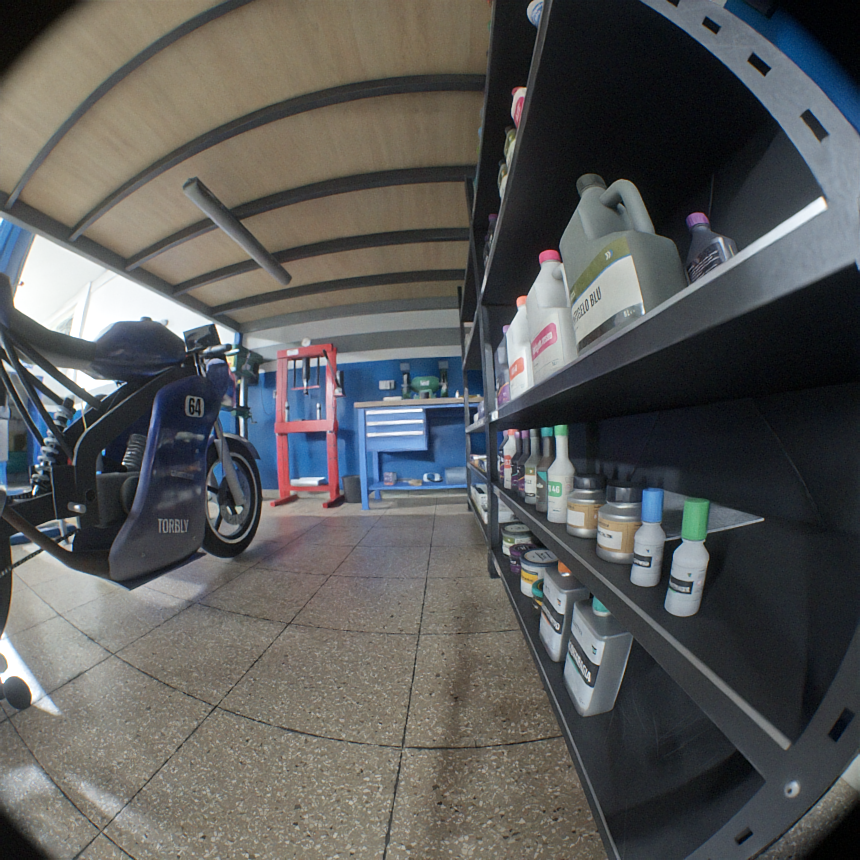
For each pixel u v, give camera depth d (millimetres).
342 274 2468
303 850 155
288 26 360
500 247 779
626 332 239
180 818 131
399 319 3145
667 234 547
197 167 953
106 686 323
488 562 1208
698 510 186
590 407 641
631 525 310
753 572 200
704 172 320
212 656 581
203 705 405
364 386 3167
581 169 438
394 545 1624
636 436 861
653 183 415
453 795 281
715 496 509
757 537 274
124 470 737
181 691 421
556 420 1106
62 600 537
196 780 219
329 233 1857
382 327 3155
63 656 320
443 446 3123
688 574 183
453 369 3115
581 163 421
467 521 2082
